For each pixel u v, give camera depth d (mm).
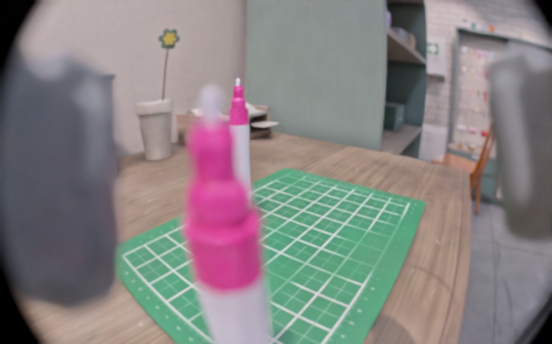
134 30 472
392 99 1274
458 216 275
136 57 500
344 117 602
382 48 500
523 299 953
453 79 2371
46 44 311
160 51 546
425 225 263
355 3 498
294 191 343
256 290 50
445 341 122
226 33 691
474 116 2310
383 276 189
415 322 144
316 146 564
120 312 143
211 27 644
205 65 666
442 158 2052
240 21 719
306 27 588
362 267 202
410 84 1193
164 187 353
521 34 1576
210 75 689
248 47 708
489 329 858
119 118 506
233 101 202
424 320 144
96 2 369
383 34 488
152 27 506
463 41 2133
